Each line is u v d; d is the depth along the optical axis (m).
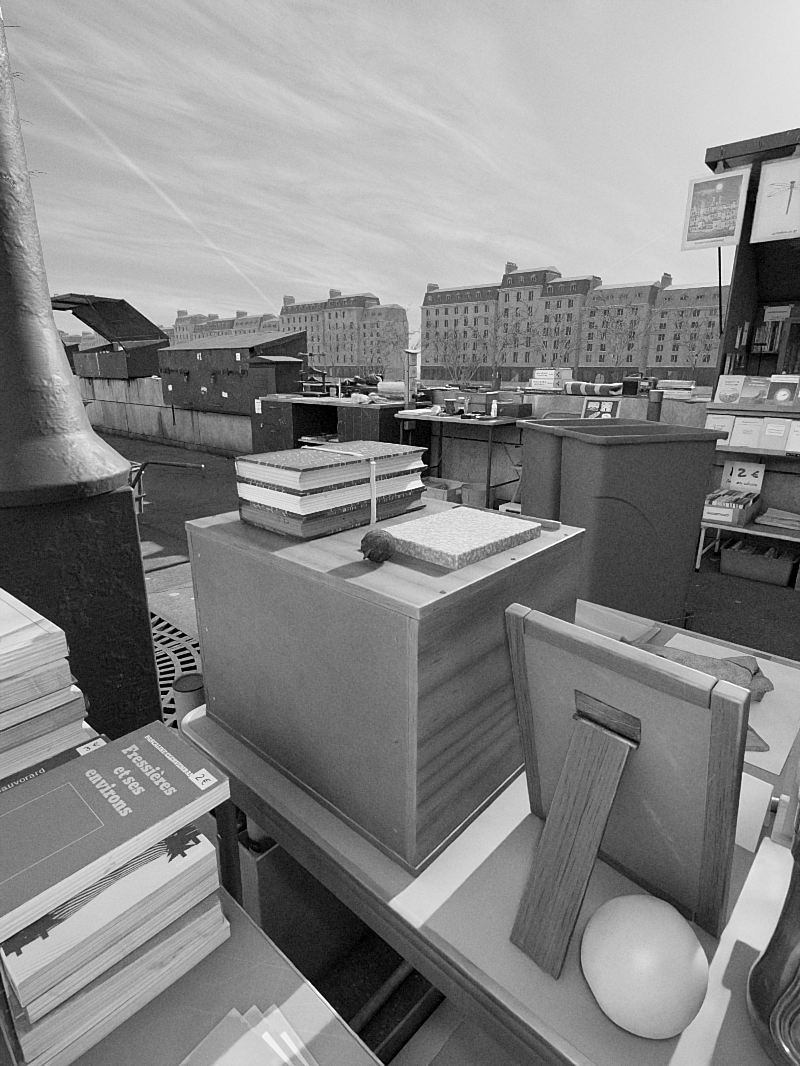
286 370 5.436
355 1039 0.317
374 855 0.436
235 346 6.011
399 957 1.073
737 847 0.444
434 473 4.746
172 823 0.364
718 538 3.308
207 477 5.614
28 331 0.945
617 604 1.925
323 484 0.491
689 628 2.041
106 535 1.051
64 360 1.013
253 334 6.820
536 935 0.359
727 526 2.899
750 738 0.566
